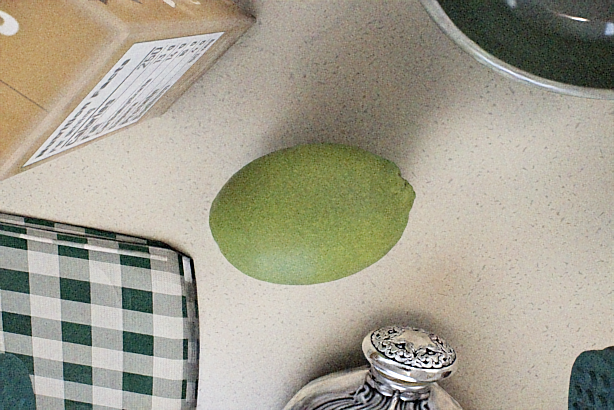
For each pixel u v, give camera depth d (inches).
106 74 5.79
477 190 9.72
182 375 12.14
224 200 8.54
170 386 12.23
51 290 11.74
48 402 12.97
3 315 12.18
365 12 8.93
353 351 11.36
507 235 9.94
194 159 10.33
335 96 9.50
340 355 11.44
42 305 11.92
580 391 3.98
